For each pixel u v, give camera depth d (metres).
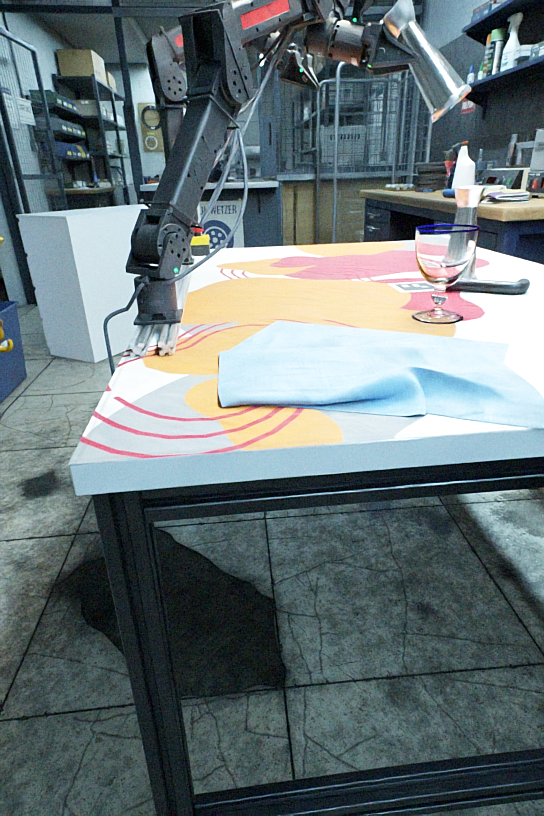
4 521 1.697
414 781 0.756
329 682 1.134
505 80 2.686
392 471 0.496
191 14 0.738
